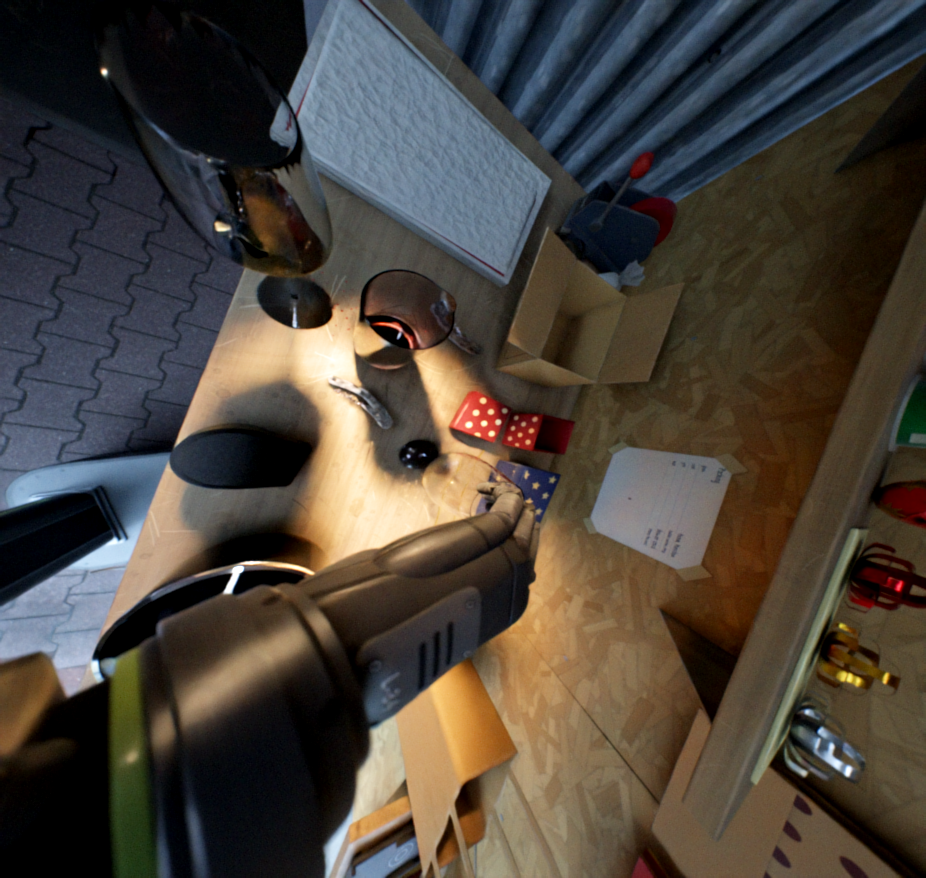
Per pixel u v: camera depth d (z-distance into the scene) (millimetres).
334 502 360
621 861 280
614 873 281
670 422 384
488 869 388
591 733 339
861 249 282
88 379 798
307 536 352
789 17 301
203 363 910
